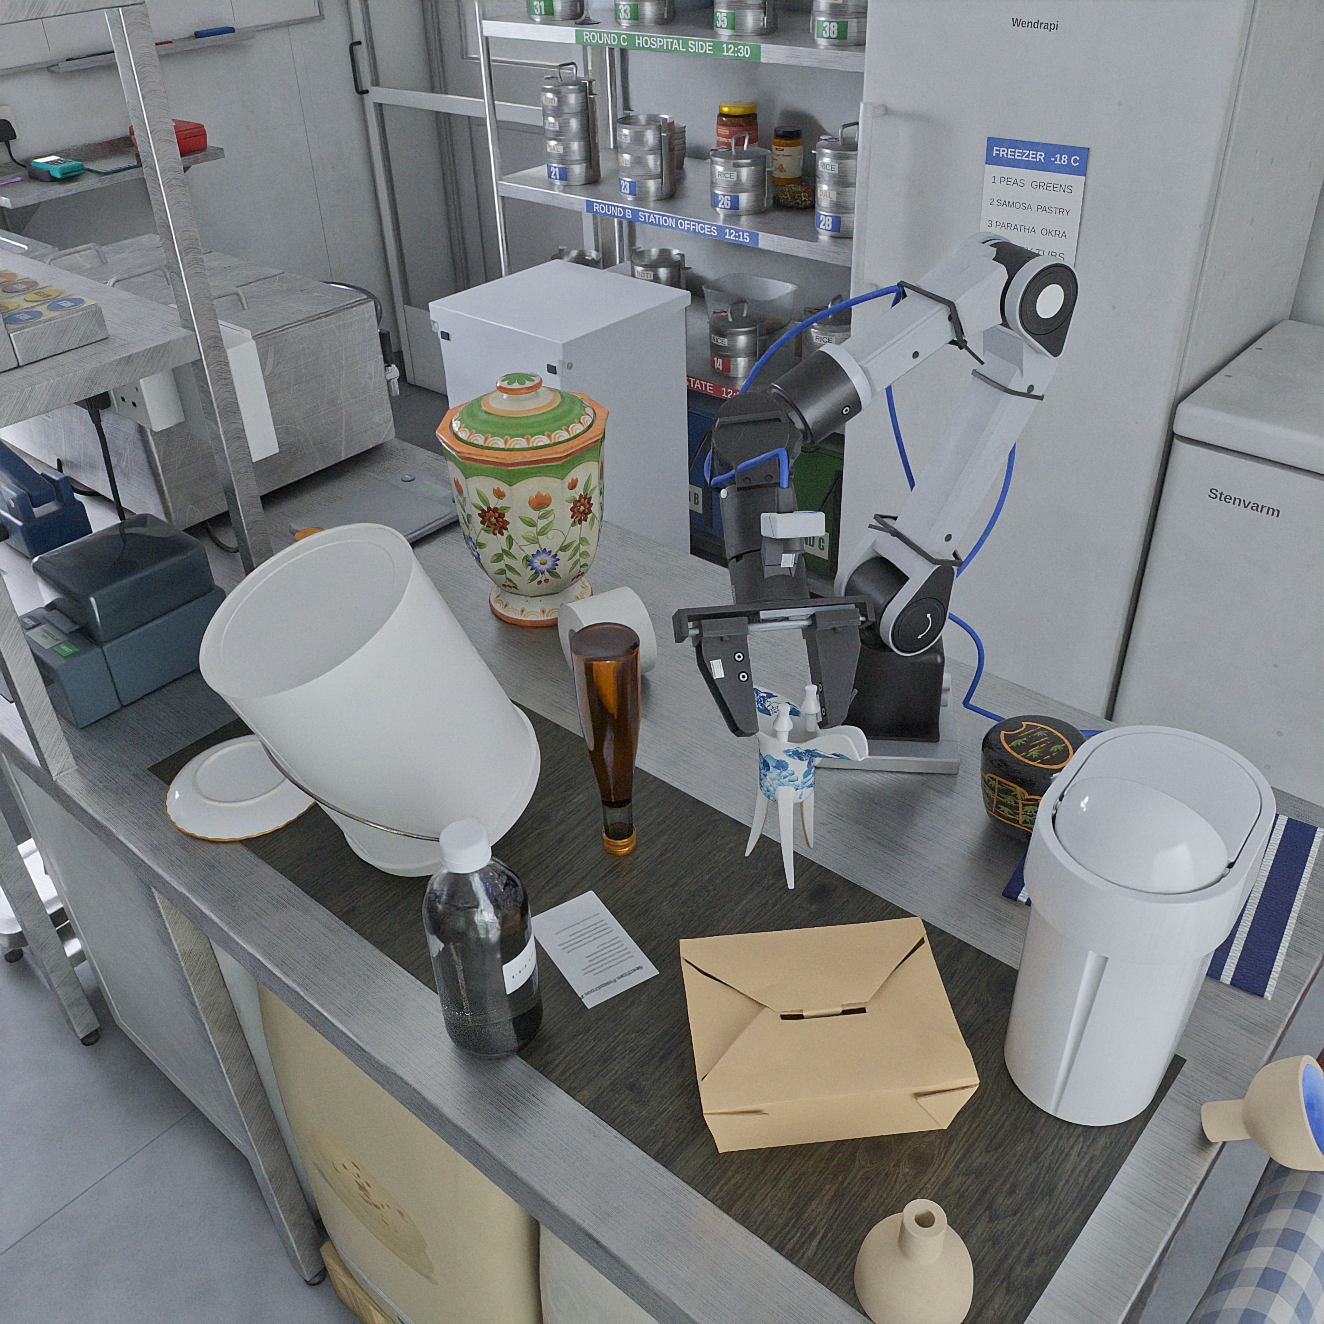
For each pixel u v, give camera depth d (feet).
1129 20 5.549
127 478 4.995
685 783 3.645
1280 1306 2.310
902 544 3.482
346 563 3.044
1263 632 6.583
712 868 3.343
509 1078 2.807
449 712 3.017
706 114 9.954
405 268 13.290
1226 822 2.370
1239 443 6.188
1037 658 7.581
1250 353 6.855
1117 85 5.720
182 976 4.206
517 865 3.376
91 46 10.435
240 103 11.702
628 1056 2.844
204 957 4.213
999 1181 2.548
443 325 8.574
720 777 3.662
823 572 9.473
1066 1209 2.489
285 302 5.238
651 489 9.126
